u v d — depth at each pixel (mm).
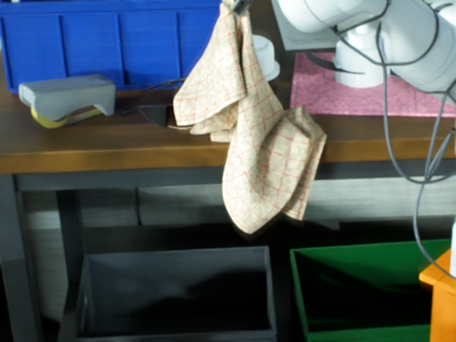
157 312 2617
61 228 2669
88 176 1932
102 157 1862
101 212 2739
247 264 2556
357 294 2594
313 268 2550
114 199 2721
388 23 1356
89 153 1858
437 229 2772
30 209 2734
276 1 2353
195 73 1879
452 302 1766
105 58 2003
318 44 2166
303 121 1856
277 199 1842
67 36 1983
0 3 1953
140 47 1992
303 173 1867
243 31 1797
